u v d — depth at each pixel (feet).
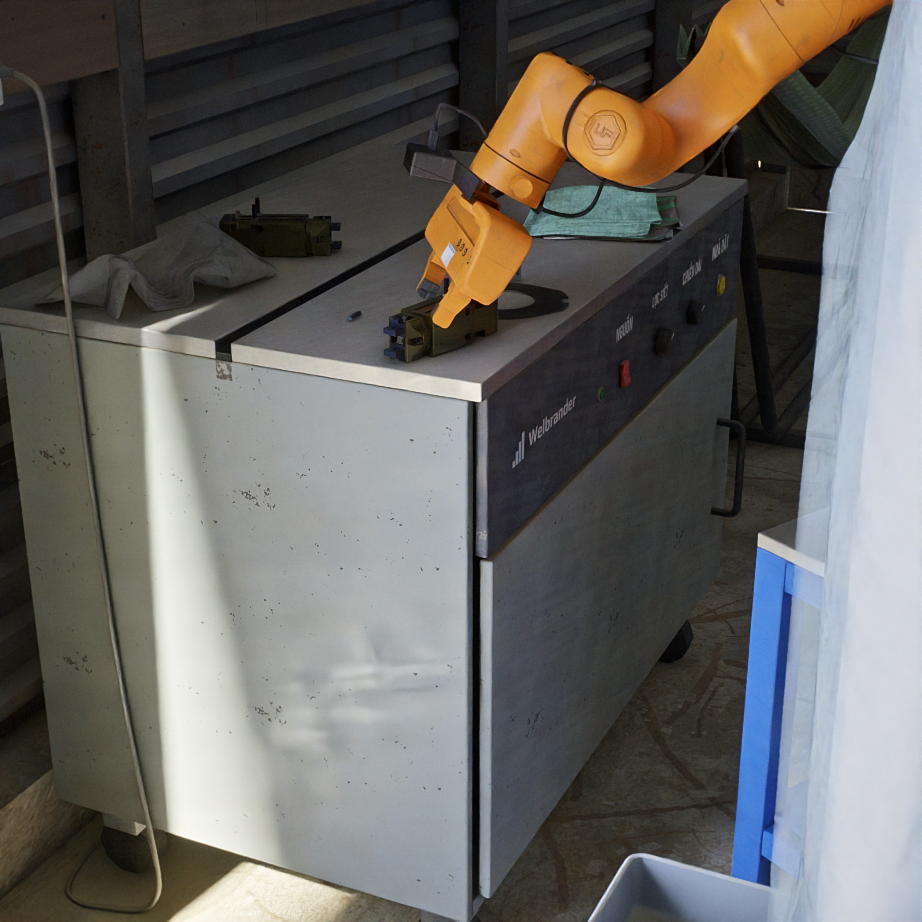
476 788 6.432
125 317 5.539
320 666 5.628
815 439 10.756
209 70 7.467
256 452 5.407
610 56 12.047
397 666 5.480
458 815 5.604
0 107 6.120
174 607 5.824
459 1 9.523
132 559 5.828
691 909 2.517
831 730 7.656
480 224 4.905
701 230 6.834
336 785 5.800
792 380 12.049
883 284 1.529
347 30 8.556
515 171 4.941
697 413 7.219
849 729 1.671
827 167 11.469
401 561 5.312
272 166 8.105
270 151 7.921
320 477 5.330
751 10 4.633
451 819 5.624
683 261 6.662
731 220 7.234
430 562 5.263
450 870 5.713
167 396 5.484
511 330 5.400
